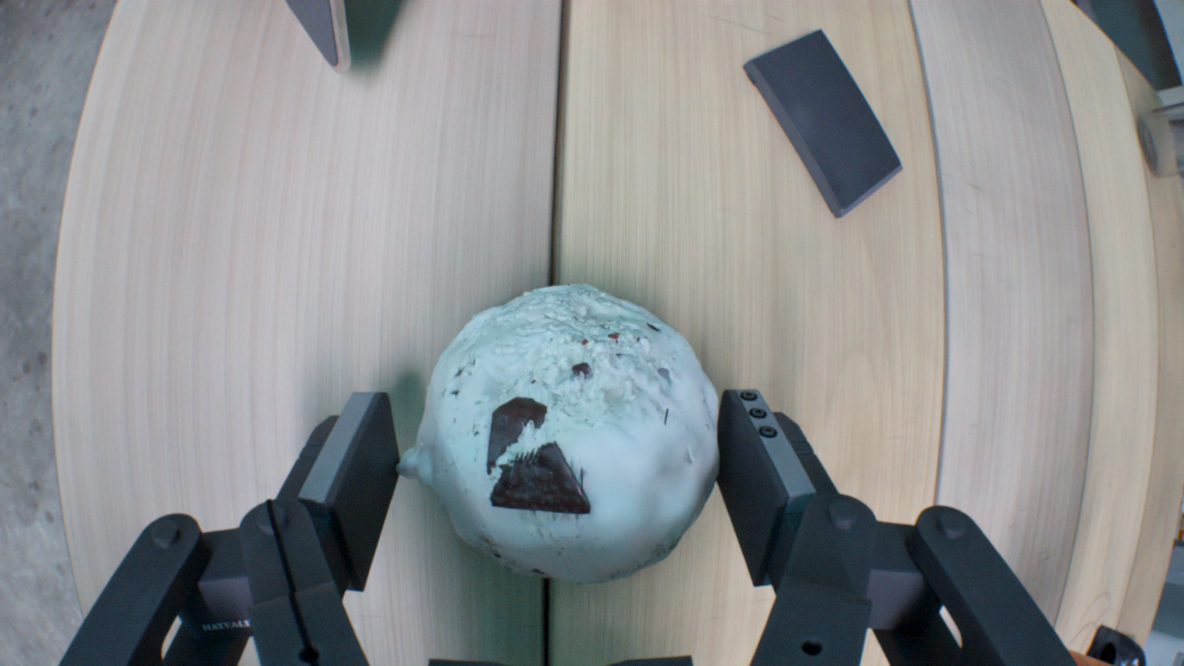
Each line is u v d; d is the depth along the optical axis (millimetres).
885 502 191
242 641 78
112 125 122
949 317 201
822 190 180
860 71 190
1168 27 778
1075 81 249
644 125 166
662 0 168
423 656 148
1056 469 229
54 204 776
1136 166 278
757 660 54
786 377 178
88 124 119
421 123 148
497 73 154
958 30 211
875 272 189
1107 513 256
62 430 118
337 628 56
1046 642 53
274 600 58
